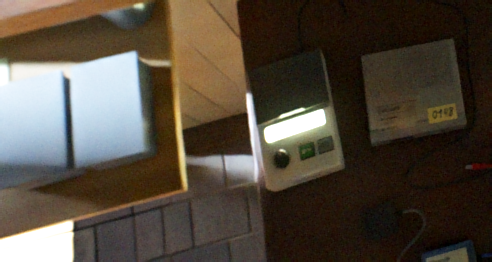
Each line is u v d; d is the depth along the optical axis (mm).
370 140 934
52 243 1618
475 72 959
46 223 708
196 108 1533
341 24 976
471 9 983
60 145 680
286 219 906
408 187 918
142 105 702
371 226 883
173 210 1640
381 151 930
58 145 680
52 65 751
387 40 970
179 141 736
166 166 724
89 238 1621
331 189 916
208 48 1165
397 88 916
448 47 928
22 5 274
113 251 1615
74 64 752
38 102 691
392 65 918
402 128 901
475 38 972
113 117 687
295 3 984
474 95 951
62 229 1626
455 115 907
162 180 720
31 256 1611
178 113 749
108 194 716
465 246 876
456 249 875
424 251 897
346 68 959
